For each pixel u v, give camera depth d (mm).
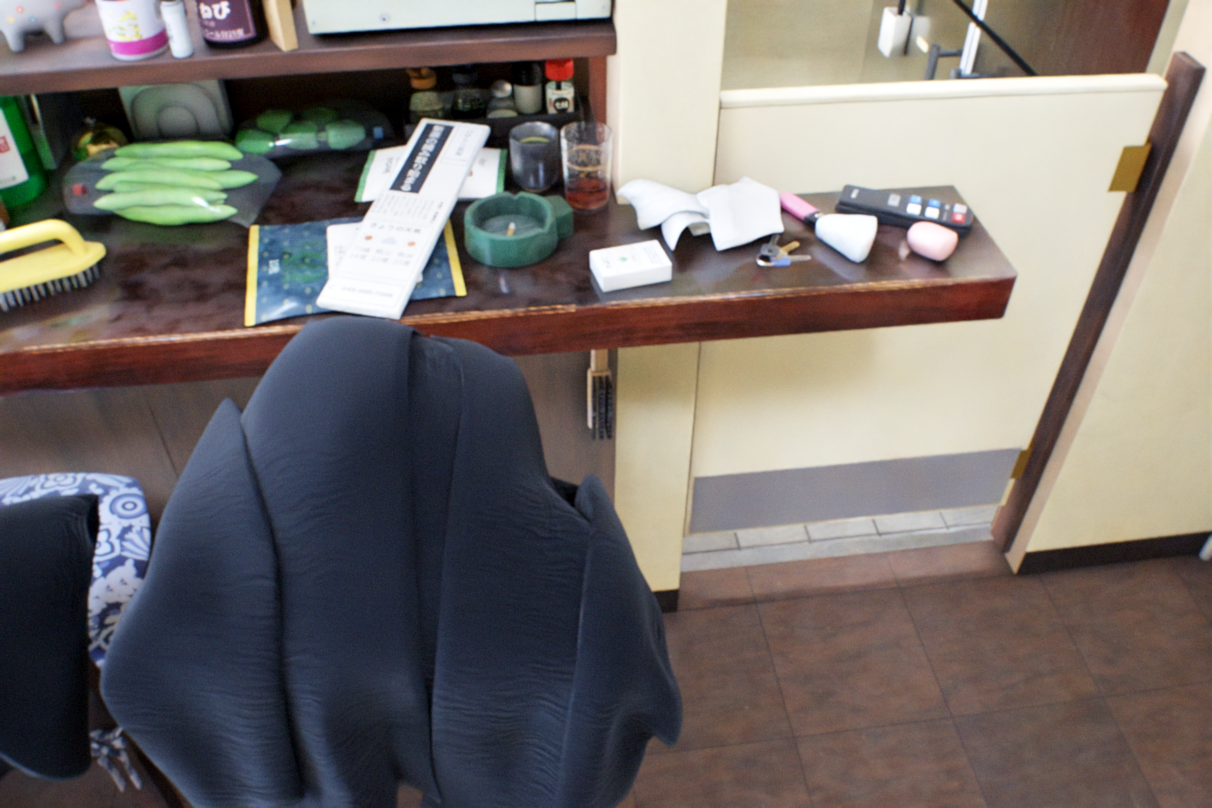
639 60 1250
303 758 944
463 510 852
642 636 899
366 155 1484
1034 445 1937
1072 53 1775
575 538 897
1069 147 1473
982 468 1938
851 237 1268
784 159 1433
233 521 852
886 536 2173
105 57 1206
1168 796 1729
